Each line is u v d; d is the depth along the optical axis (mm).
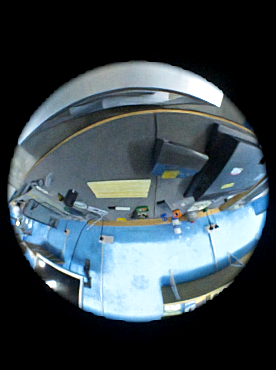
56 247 638
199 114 103
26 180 211
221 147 127
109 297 335
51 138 600
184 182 288
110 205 449
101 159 199
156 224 696
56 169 202
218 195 261
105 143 162
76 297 139
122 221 733
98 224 776
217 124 94
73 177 246
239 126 83
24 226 547
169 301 198
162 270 465
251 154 80
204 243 510
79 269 498
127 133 147
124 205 449
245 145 72
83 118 545
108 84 91
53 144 677
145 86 103
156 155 162
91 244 670
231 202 465
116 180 264
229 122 90
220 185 199
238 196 386
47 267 200
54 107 94
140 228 722
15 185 1142
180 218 683
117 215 612
